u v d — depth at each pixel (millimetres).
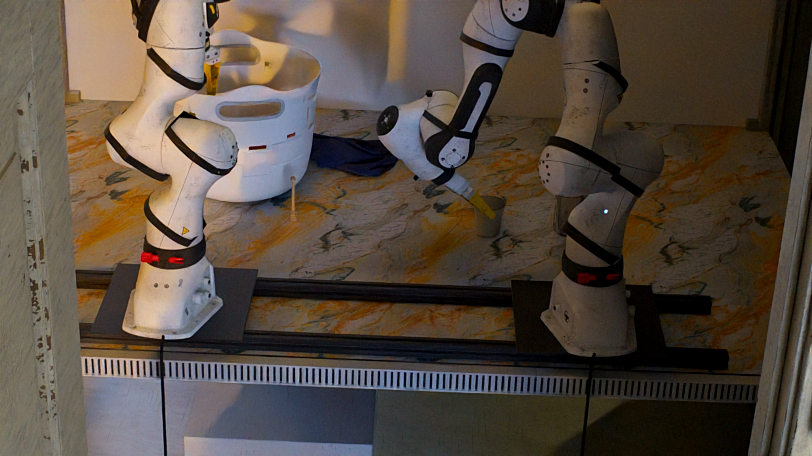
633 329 3034
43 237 1552
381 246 3420
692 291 3281
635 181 2927
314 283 3199
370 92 4113
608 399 4173
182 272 2990
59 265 1623
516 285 3201
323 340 2987
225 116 3793
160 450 3887
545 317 3065
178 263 2986
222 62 3743
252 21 4034
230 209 3562
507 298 3184
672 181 3791
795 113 4153
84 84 4121
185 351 2992
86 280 3188
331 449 3454
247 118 3433
